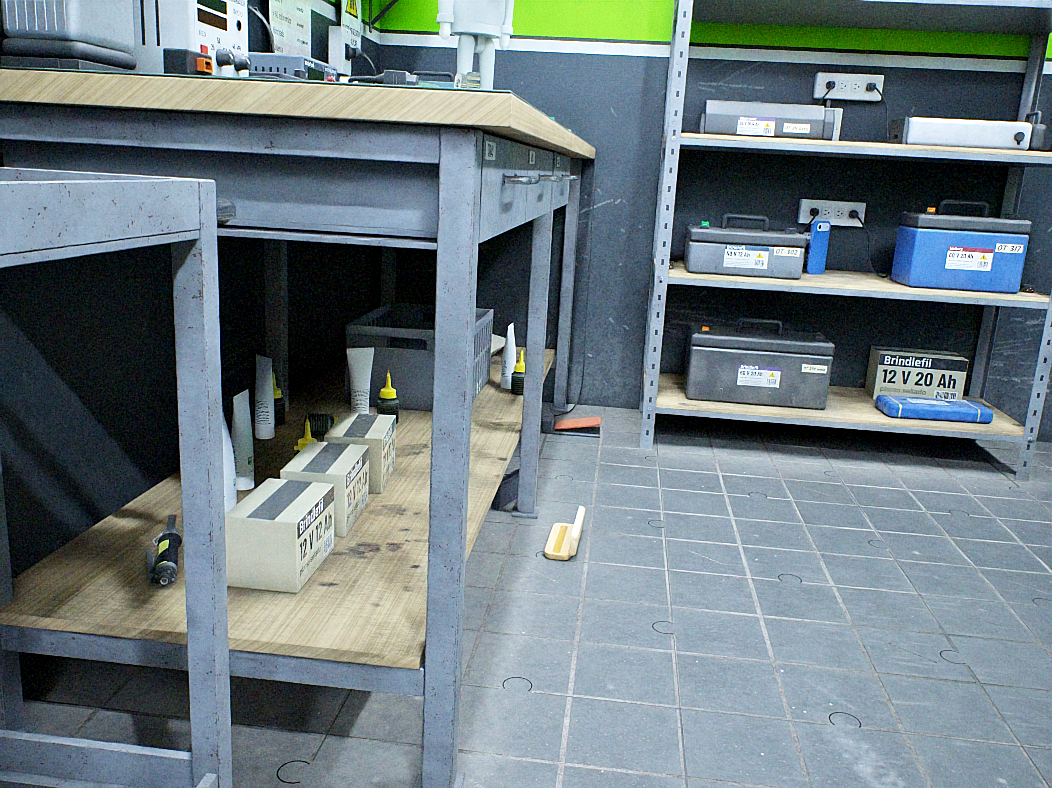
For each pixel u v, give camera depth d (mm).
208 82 946
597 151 2945
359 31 2645
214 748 912
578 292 3059
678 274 2559
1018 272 2495
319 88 935
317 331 2555
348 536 1455
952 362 2779
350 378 2043
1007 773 1273
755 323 2740
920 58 2776
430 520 1067
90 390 1475
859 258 2933
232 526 1242
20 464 1314
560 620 1635
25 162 1081
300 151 987
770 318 3009
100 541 1386
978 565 1979
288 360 2349
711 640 1594
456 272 995
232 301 1984
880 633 1653
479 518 1560
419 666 1115
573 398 3147
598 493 2291
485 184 1039
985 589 1861
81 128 1008
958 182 2847
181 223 754
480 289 3093
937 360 2785
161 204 720
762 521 2165
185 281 800
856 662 1548
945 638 1648
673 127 2465
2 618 1164
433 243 1035
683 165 2926
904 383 2817
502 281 3078
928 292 2497
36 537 1365
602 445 2695
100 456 1519
